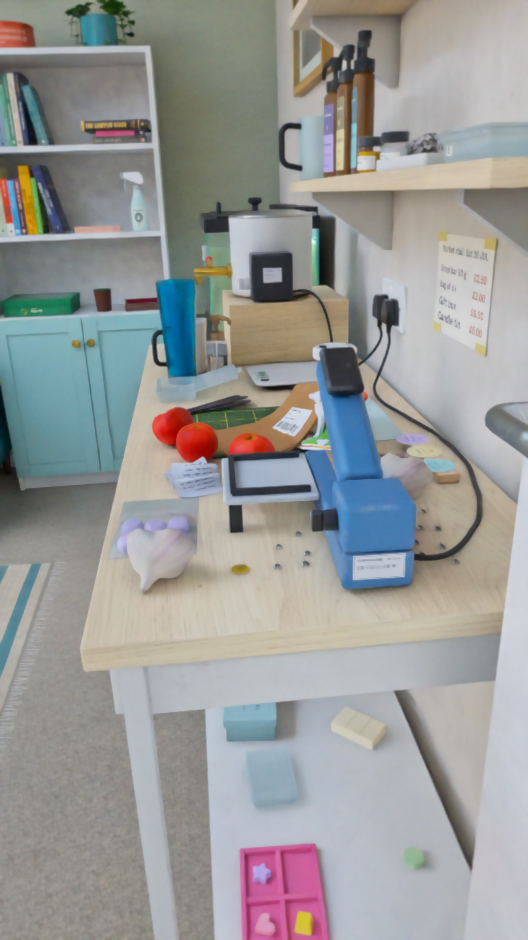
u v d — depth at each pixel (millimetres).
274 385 1341
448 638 639
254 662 694
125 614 645
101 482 2969
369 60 953
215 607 651
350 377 778
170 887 770
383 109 1340
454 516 814
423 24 1096
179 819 1359
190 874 1248
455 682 731
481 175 498
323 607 645
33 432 2821
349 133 1067
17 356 2698
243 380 1435
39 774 1477
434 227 1109
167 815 1368
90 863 1275
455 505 842
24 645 1903
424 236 1159
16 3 2526
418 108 1145
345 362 796
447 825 1114
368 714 1355
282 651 624
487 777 654
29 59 2423
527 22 775
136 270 2898
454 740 1184
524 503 539
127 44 2611
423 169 617
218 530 800
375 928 963
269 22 2631
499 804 630
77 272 2877
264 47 2661
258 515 833
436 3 1036
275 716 1280
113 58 2457
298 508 848
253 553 746
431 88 1080
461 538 762
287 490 776
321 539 771
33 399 2769
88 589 2168
